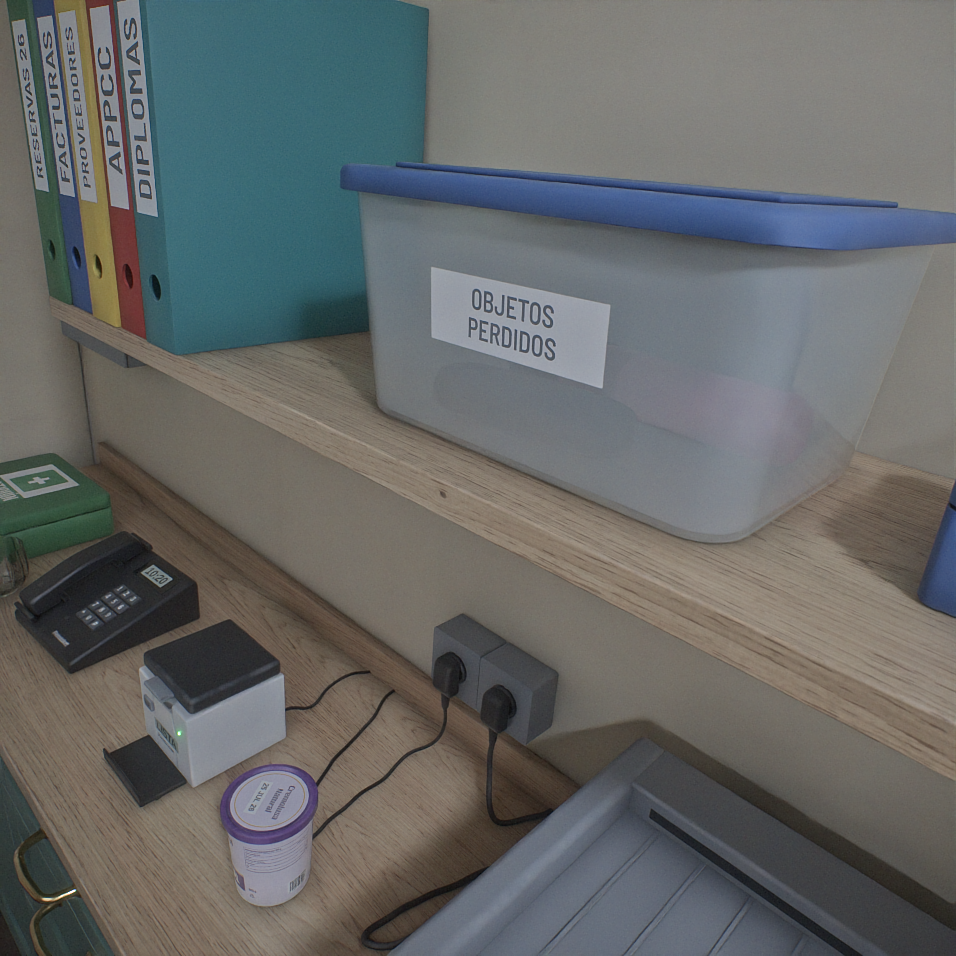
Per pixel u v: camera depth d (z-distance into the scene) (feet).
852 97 1.671
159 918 2.369
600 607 2.536
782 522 1.409
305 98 2.209
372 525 3.375
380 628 3.524
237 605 4.004
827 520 1.432
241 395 1.966
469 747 3.145
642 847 1.998
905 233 1.188
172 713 2.804
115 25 1.988
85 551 3.840
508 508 1.376
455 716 3.164
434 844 2.700
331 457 1.733
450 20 2.411
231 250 2.192
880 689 0.963
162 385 4.622
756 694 2.191
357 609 3.629
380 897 2.492
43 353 5.322
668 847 2.012
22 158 4.868
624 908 1.835
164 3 1.864
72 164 2.400
